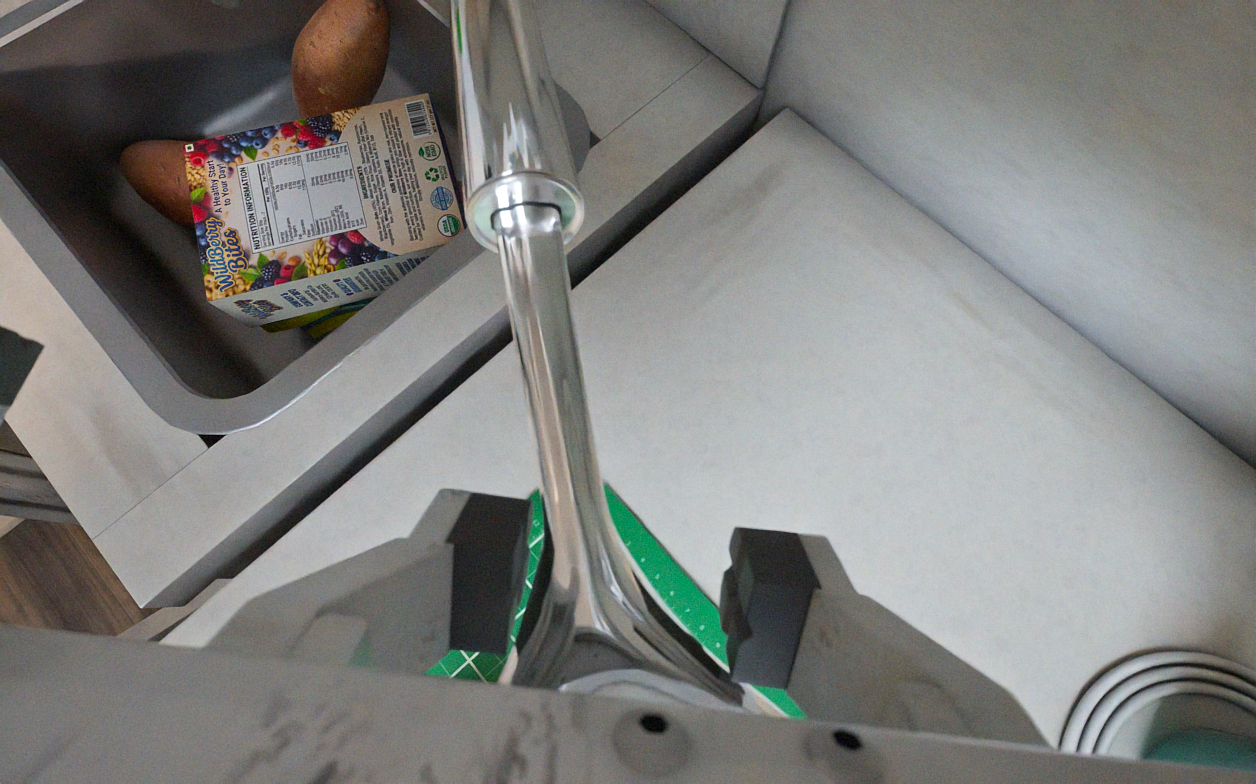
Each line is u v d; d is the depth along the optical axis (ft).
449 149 2.110
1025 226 1.313
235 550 1.255
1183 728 1.129
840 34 1.323
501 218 0.377
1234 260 1.062
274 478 1.230
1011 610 1.186
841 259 1.420
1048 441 1.295
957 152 1.311
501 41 0.407
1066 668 1.156
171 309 1.697
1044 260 1.336
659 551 1.193
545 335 0.339
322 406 1.279
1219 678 1.137
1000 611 1.185
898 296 1.393
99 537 1.186
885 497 1.249
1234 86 0.904
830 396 1.314
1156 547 1.231
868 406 1.309
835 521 1.231
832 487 1.253
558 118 0.401
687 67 1.587
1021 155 1.212
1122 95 1.016
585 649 0.279
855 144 1.499
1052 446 1.291
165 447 1.244
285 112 2.141
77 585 3.912
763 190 1.474
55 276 1.352
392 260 1.580
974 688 0.218
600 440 1.271
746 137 1.724
